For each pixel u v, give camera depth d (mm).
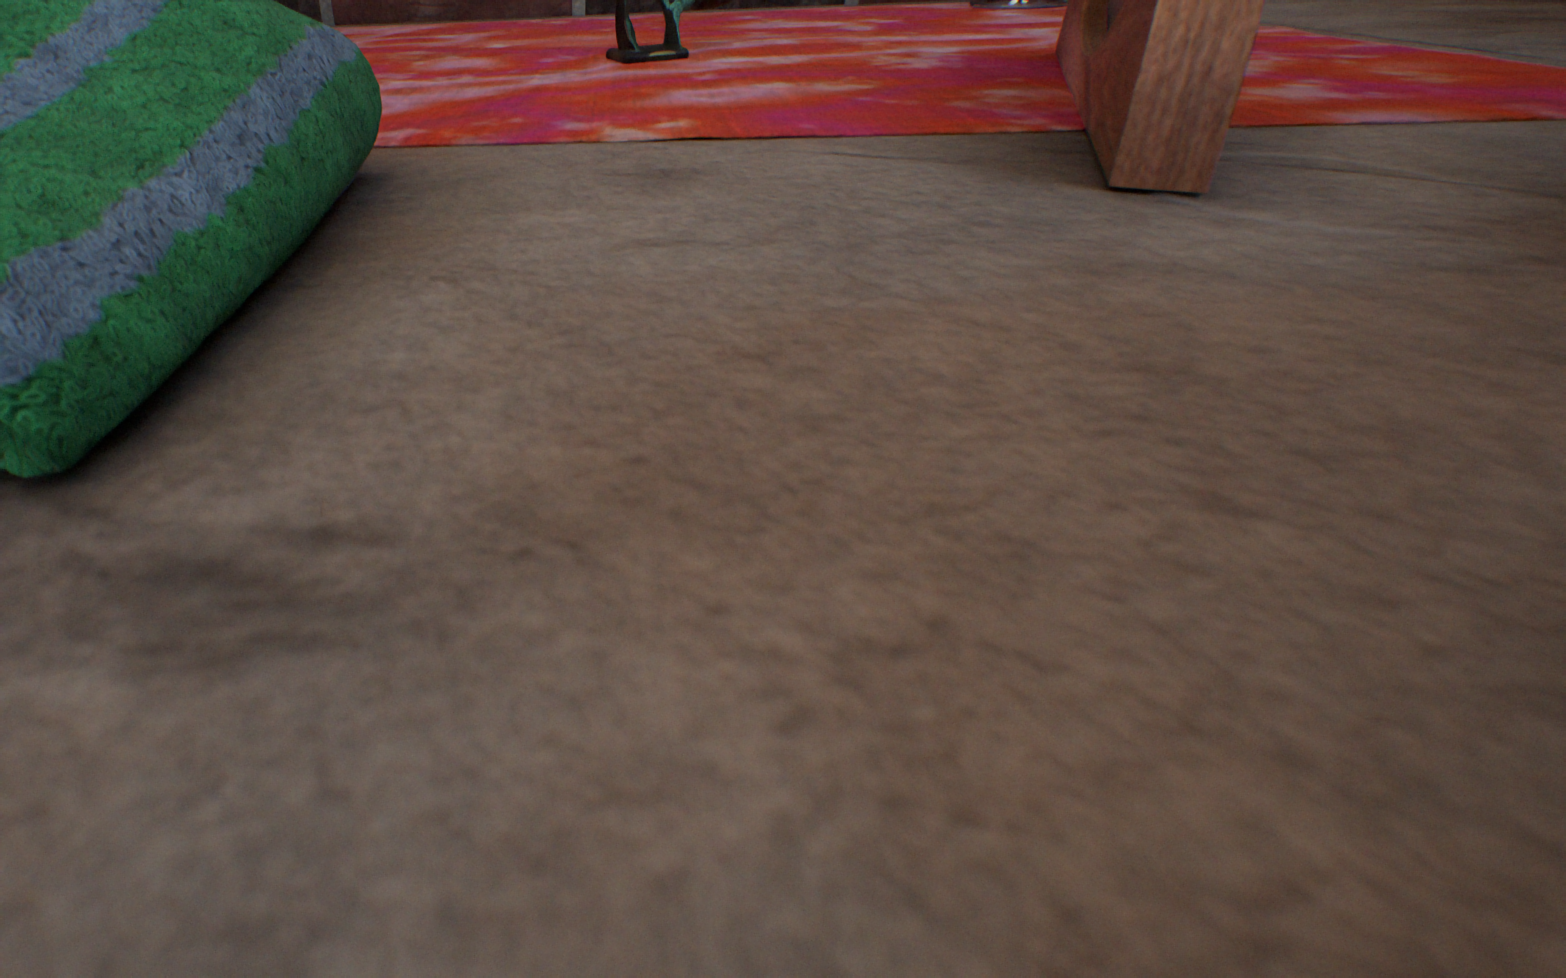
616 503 95
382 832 61
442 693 72
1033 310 137
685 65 411
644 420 111
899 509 92
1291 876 55
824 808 61
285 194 155
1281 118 249
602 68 416
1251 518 88
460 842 60
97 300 108
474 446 107
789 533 89
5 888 58
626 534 90
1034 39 436
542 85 372
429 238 186
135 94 145
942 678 71
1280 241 160
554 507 95
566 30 605
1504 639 72
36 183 118
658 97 330
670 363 126
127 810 63
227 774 66
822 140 255
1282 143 227
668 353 129
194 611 82
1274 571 81
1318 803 60
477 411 115
